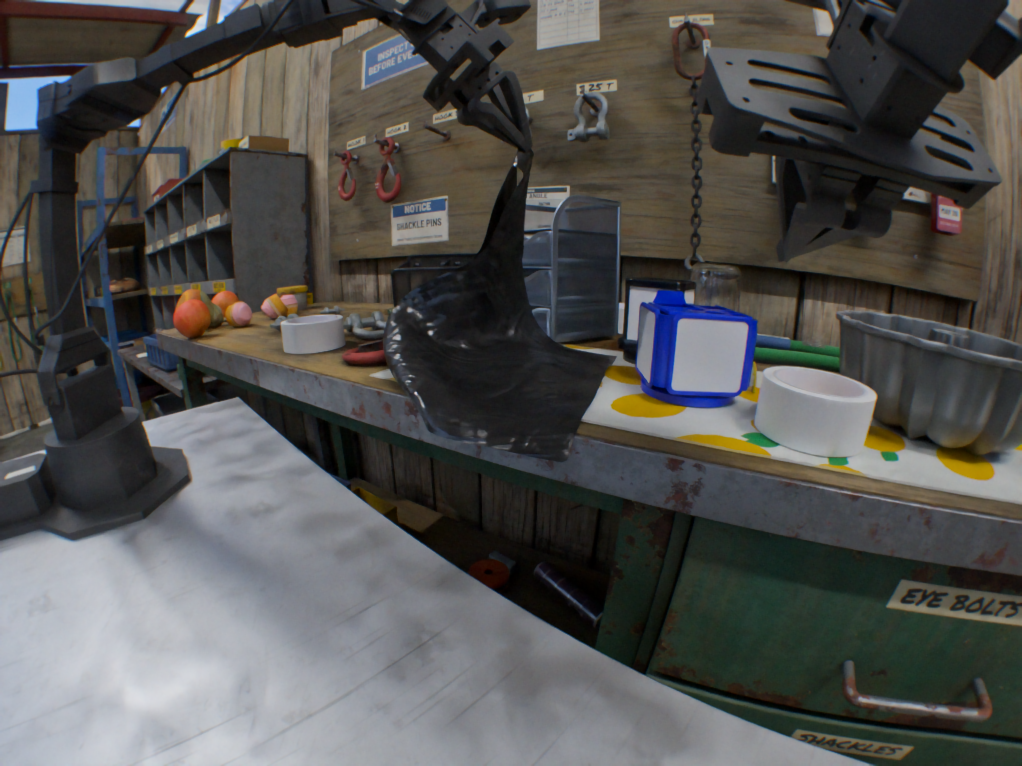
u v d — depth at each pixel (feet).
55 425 0.954
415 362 1.368
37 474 0.913
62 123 0.728
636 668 1.278
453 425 1.142
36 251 6.778
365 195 3.809
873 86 0.304
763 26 1.724
